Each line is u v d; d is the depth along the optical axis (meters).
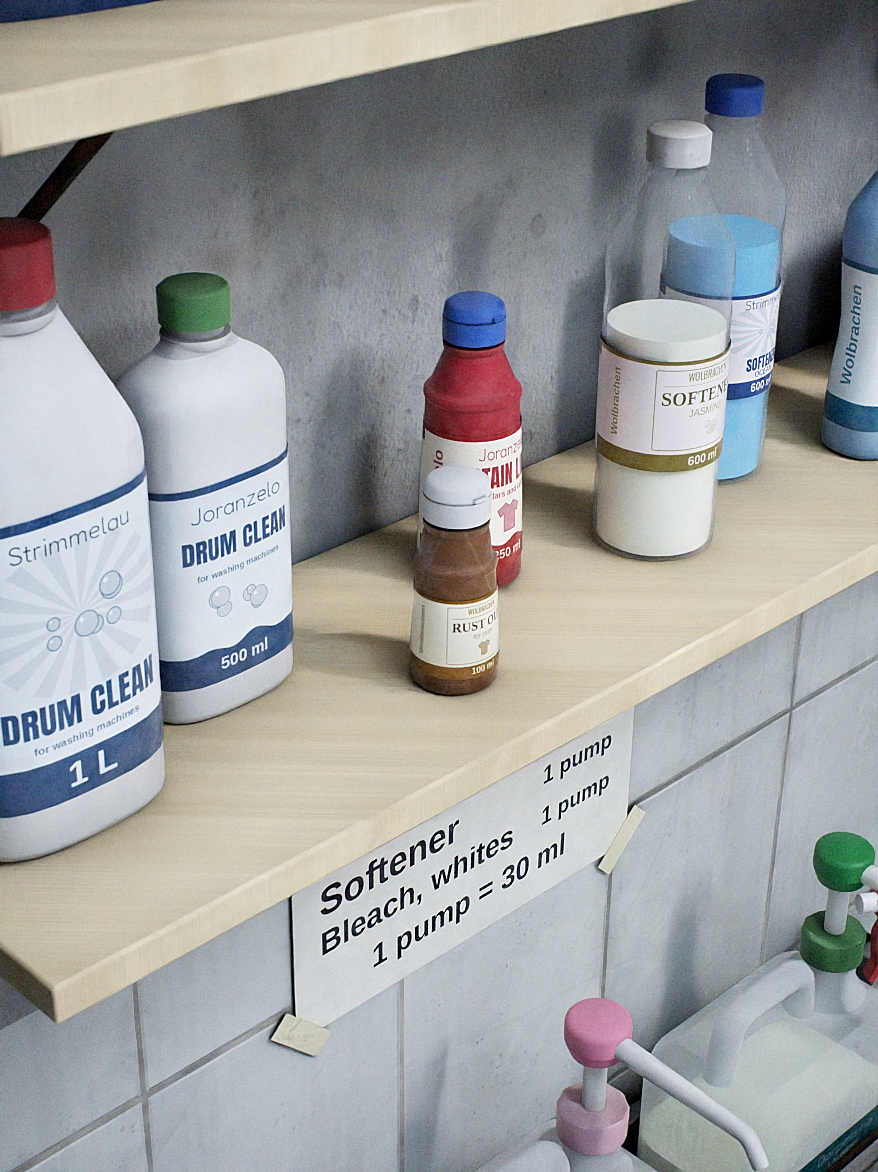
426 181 1.015
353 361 1.024
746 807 1.489
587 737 1.297
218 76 0.618
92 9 0.662
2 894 0.791
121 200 0.884
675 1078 1.171
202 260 0.930
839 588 1.054
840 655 1.508
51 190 0.739
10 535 0.738
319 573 1.032
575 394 1.165
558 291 1.121
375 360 1.036
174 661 0.882
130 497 0.774
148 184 0.892
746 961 1.579
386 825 0.848
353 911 1.185
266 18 0.656
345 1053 1.237
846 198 1.294
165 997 1.097
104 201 0.878
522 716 0.912
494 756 0.886
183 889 0.795
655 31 1.100
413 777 0.867
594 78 1.078
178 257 0.919
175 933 0.777
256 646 0.906
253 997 1.152
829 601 1.467
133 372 0.839
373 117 0.974
